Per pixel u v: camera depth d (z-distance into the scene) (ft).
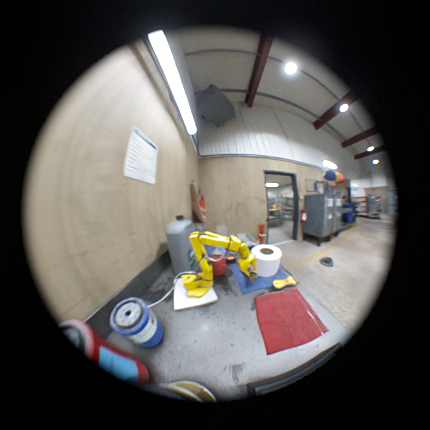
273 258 0.946
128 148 0.734
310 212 5.102
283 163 5.893
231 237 0.910
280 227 11.625
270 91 3.060
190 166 4.092
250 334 0.292
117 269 0.564
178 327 0.397
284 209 17.318
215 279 1.132
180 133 2.550
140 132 0.848
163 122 1.389
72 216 0.209
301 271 2.823
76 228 0.237
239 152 6.289
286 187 15.665
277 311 0.420
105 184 0.531
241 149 6.245
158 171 1.557
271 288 0.743
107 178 0.544
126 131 0.606
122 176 0.747
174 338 0.280
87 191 0.341
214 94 2.669
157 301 0.665
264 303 0.571
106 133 0.360
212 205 6.768
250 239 2.499
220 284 1.018
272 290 0.707
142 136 0.919
